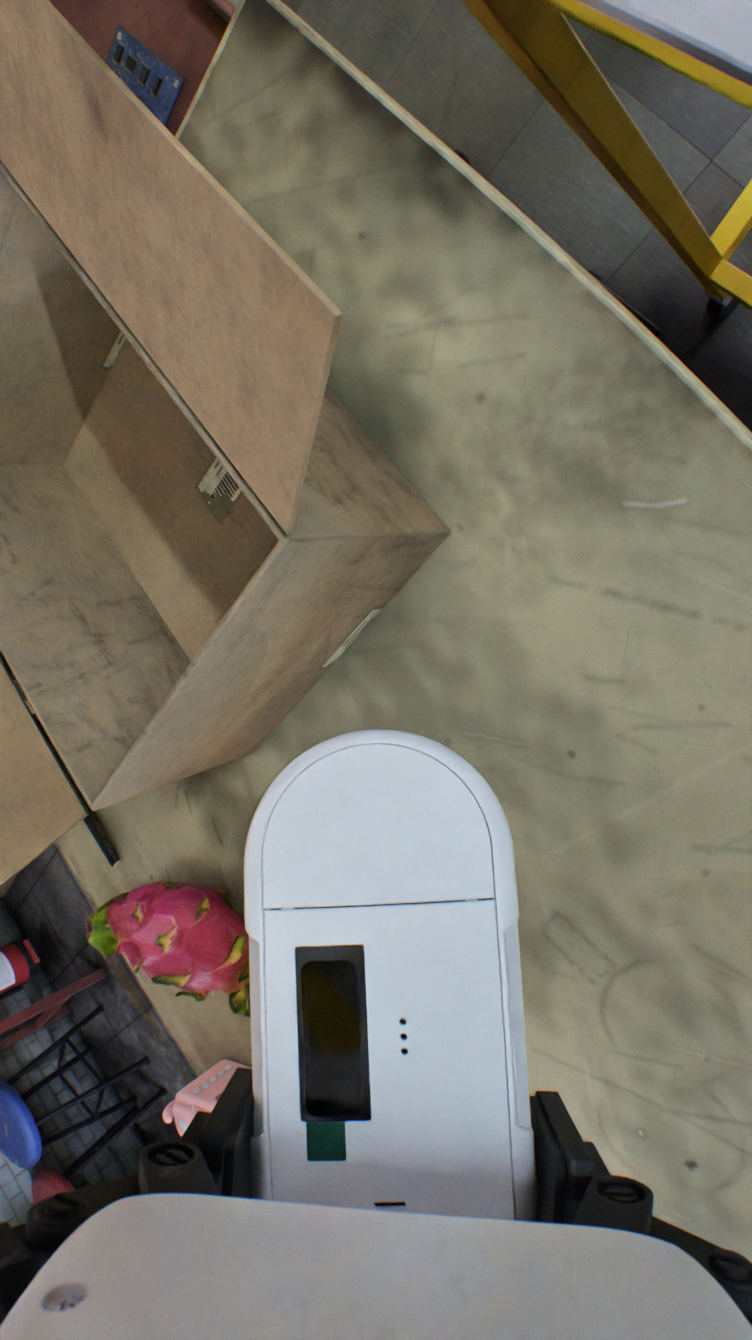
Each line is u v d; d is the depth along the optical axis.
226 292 0.244
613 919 0.386
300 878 0.171
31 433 0.528
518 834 0.410
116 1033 2.499
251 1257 0.095
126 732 0.456
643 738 0.360
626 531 0.347
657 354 0.323
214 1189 0.127
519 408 0.366
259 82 0.414
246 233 0.218
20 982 2.542
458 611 0.406
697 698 0.342
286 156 0.414
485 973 0.162
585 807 0.384
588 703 0.374
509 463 0.374
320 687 0.471
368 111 0.379
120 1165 2.359
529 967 0.420
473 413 0.380
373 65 1.328
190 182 0.229
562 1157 0.144
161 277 0.276
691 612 0.337
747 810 0.337
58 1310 0.084
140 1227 0.102
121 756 0.443
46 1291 0.087
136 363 0.509
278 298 0.221
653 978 0.378
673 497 0.332
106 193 0.280
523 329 0.356
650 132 1.089
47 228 0.349
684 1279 0.097
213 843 0.558
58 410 0.527
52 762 0.421
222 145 0.438
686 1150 0.382
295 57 0.398
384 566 0.381
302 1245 0.099
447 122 1.271
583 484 0.355
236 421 0.283
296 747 0.491
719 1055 0.363
